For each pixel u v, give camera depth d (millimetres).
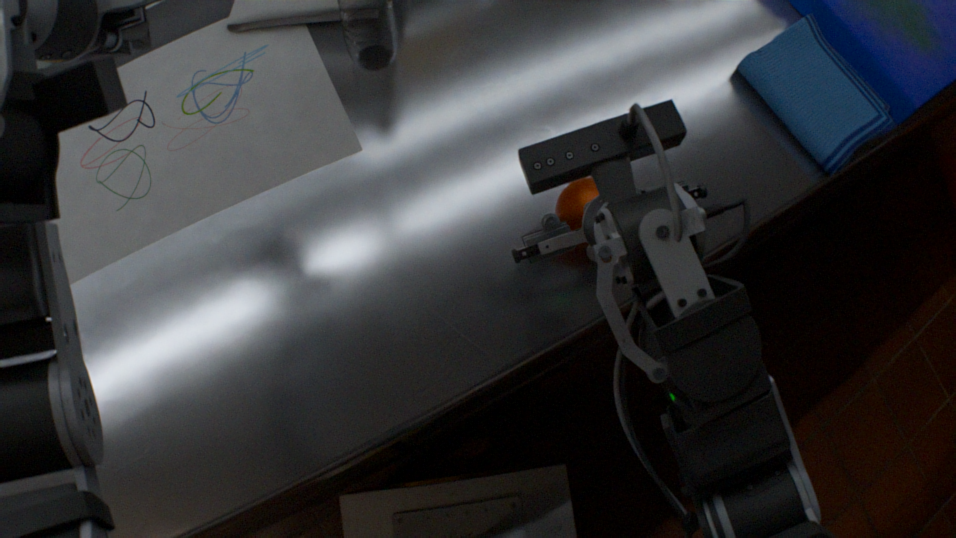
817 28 676
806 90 647
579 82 653
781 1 731
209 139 612
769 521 325
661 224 321
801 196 618
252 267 564
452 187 600
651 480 1292
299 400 522
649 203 337
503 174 607
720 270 1182
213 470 496
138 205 583
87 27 273
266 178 597
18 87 207
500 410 1338
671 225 321
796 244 1512
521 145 620
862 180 1601
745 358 314
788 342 1414
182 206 584
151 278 556
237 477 495
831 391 1371
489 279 568
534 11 689
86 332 533
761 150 634
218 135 614
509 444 1313
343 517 813
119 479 487
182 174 597
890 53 650
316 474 504
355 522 811
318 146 612
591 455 1309
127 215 579
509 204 596
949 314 1459
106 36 295
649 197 341
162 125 618
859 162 648
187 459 498
